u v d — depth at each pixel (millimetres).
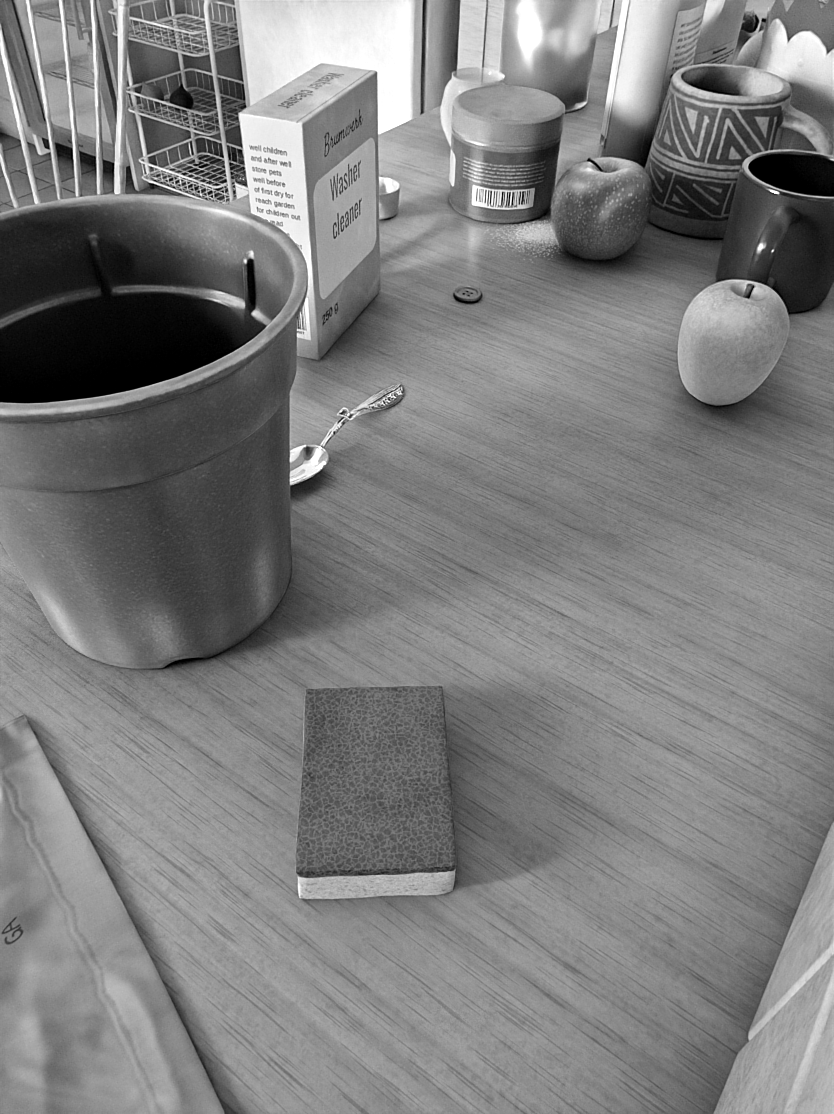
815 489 489
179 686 383
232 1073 275
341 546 448
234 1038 283
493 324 611
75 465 285
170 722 369
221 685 383
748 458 508
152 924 308
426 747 336
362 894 314
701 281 664
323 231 525
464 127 690
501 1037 284
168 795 345
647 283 660
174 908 313
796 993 237
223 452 314
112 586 340
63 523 311
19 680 383
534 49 886
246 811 340
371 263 610
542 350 588
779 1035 231
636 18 700
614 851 332
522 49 892
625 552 449
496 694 383
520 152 687
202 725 368
